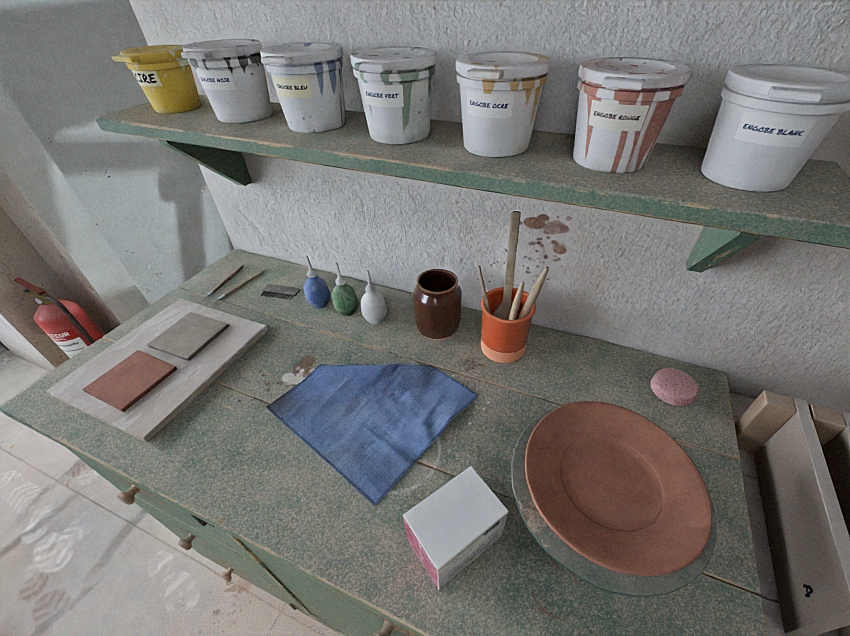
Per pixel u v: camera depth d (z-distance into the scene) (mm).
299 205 931
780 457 610
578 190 466
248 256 1094
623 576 433
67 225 1577
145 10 763
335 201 881
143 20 779
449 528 476
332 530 557
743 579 506
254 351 821
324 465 630
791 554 529
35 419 702
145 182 2039
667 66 454
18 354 2004
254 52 624
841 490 559
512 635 467
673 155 533
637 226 660
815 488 520
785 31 457
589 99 456
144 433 658
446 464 628
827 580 460
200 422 693
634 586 426
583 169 501
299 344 834
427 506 496
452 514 489
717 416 688
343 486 604
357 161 558
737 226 424
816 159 517
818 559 482
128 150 1931
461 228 797
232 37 728
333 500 588
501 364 785
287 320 894
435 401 717
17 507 1472
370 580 511
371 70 494
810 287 617
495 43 574
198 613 1222
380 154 551
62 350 1886
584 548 434
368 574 516
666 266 684
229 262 1073
